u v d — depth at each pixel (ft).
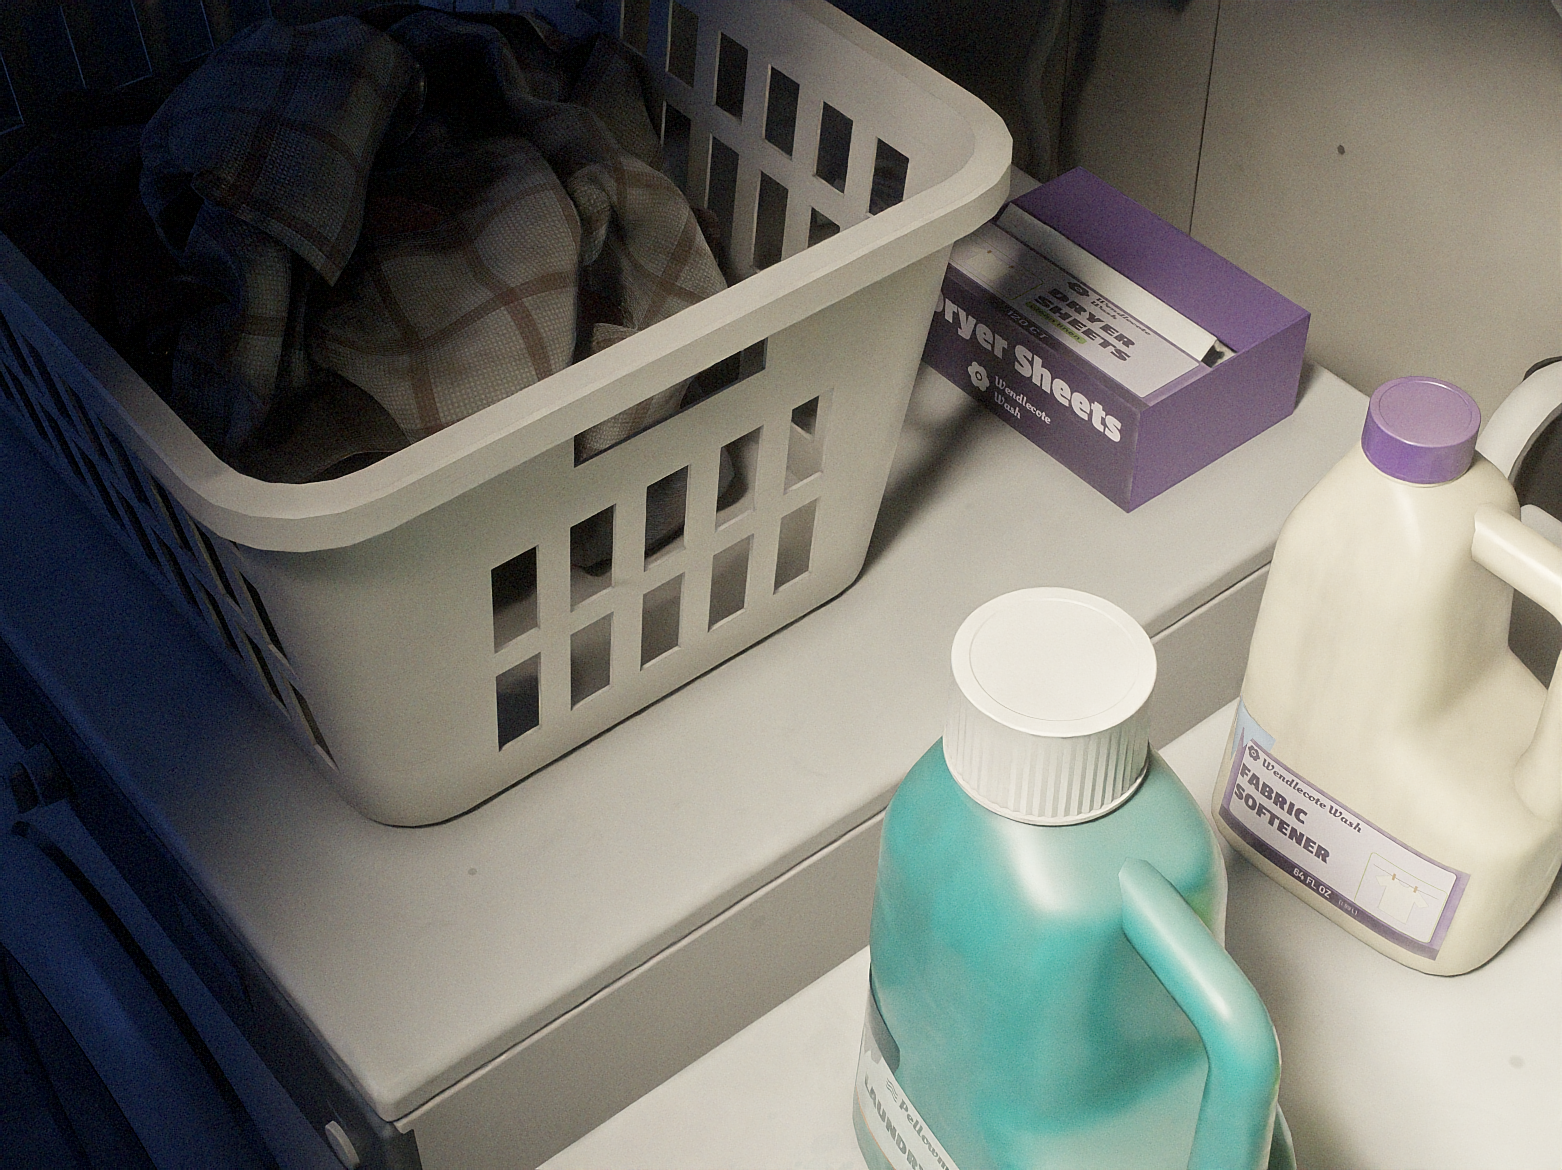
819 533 3.731
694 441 3.323
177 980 4.217
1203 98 4.851
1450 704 3.171
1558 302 4.337
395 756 3.401
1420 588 3.006
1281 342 4.073
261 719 3.755
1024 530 4.038
